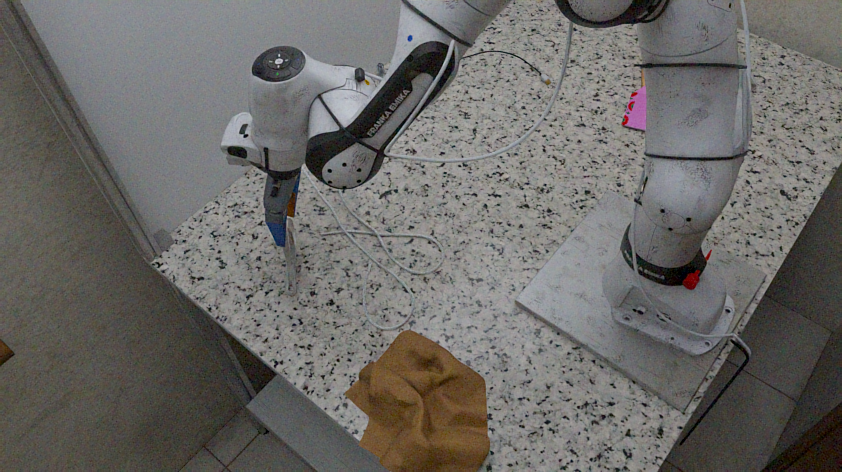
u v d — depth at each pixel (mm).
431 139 1437
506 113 1477
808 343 2087
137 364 1537
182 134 1207
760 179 1336
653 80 810
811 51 1589
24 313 1209
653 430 1036
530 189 1342
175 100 1155
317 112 897
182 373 1696
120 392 1538
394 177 1375
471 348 1134
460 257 1248
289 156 970
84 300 1311
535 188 1343
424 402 1074
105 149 1092
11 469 1377
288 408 1777
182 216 1313
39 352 1283
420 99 816
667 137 833
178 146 1214
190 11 1087
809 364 2043
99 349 1413
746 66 808
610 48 1601
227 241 1290
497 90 1524
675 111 811
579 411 1059
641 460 1008
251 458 1934
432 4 763
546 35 1640
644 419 1047
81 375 1408
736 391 2001
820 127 1419
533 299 1171
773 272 1202
